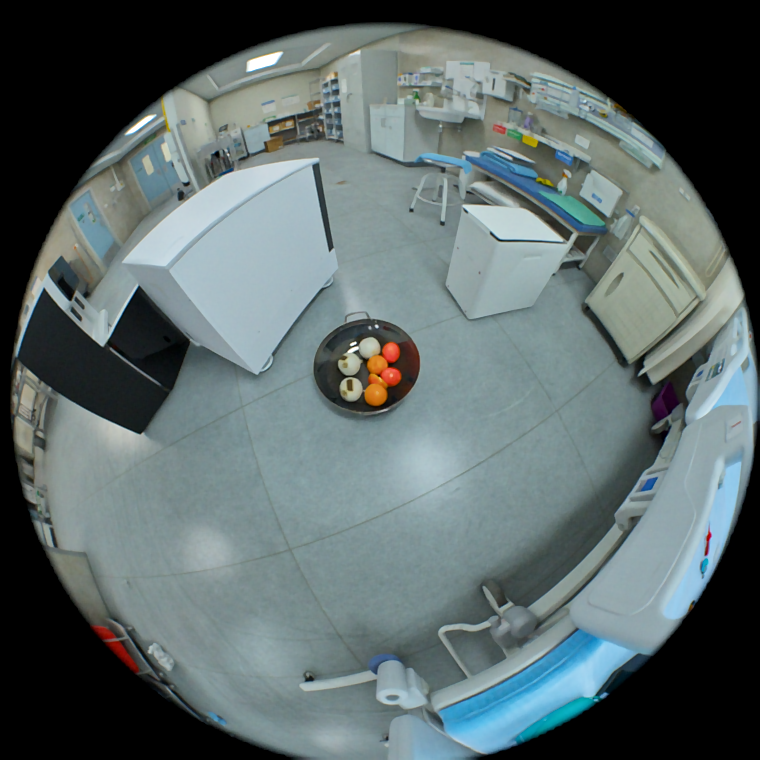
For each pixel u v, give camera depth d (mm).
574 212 889
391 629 615
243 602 628
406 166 2002
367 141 2133
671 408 837
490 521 766
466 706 134
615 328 933
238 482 822
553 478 810
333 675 505
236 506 786
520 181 1016
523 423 899
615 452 826
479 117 1065
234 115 2040
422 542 749
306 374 988
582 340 1060
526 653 208
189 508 765
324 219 842
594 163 623
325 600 662
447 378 974
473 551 727
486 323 1079
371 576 703
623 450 825
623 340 905
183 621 520
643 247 533
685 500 164
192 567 661
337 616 636
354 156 2260
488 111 937
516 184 1038
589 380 969
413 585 687
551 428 887
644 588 115
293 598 657
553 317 1111
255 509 786
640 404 912
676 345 543
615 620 112
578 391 948
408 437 889
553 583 637
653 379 798
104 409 596
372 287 1163
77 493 661
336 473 843
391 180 1778
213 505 780
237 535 742
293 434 896
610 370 992
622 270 722
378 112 1517
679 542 113
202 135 1434
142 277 505
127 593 482
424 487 822
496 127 920
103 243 1645
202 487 805
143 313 687
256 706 315
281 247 722
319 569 710
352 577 701
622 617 106
